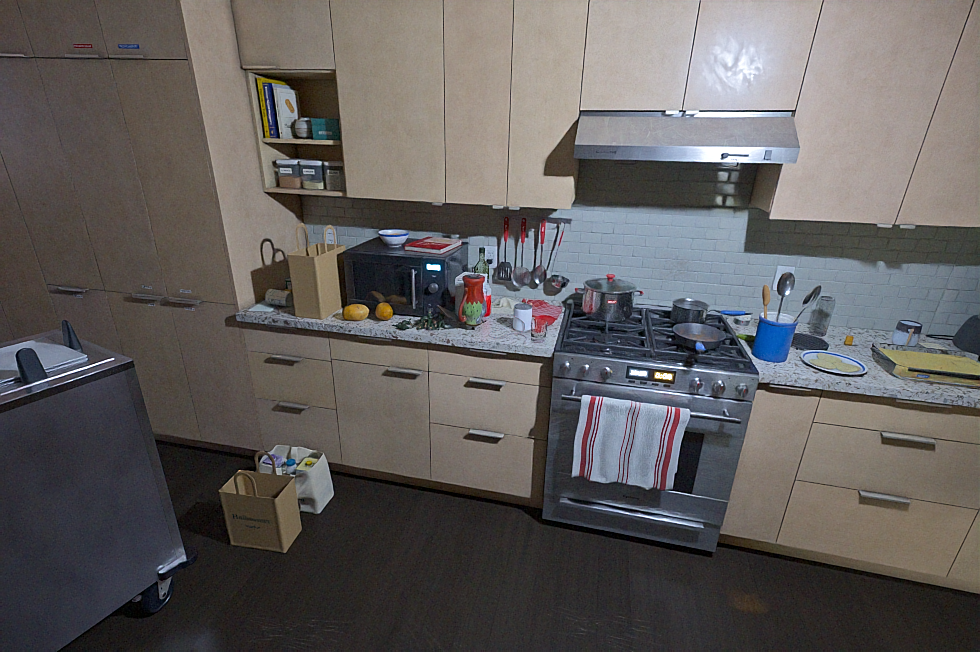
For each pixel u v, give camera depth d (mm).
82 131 2189
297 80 2485
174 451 2811
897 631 1887
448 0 1915
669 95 1855
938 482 1861
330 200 2680
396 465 2460
